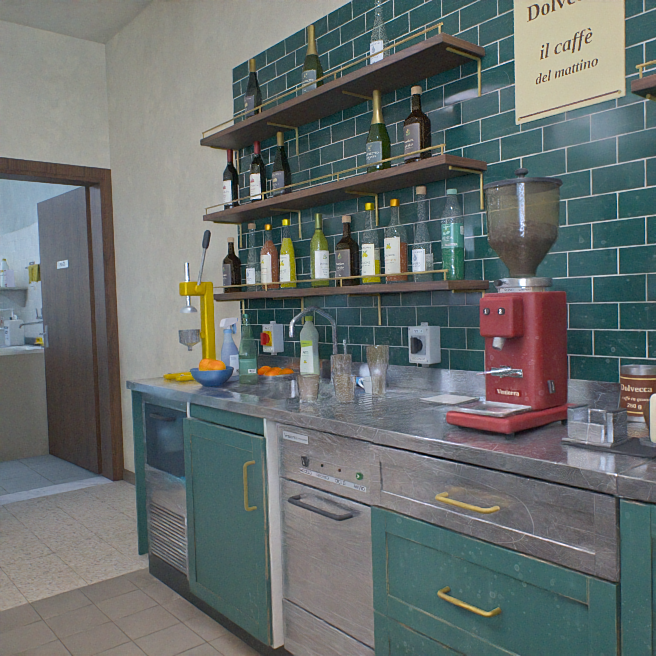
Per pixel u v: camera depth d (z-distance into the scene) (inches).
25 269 248.38
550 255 75.41
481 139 82.07
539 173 75.98
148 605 104.51
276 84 115.51
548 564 50.36
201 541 95.45
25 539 136.36
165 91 149.99
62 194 195.71
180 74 143.94
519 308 61.53
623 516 45.52
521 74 76.99
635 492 44.73
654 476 44.88
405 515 62.58
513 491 52.52
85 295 187.03
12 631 97.34
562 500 49.15
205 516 94.09
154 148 155.99
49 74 167.49
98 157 175.87
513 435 59.14
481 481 54.97
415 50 79.20
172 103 147.60
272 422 82.15
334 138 104.04
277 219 117.36
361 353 101.64
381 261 97.14
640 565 44.76
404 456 61.89
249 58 122.44
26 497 166.74
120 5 154.20
